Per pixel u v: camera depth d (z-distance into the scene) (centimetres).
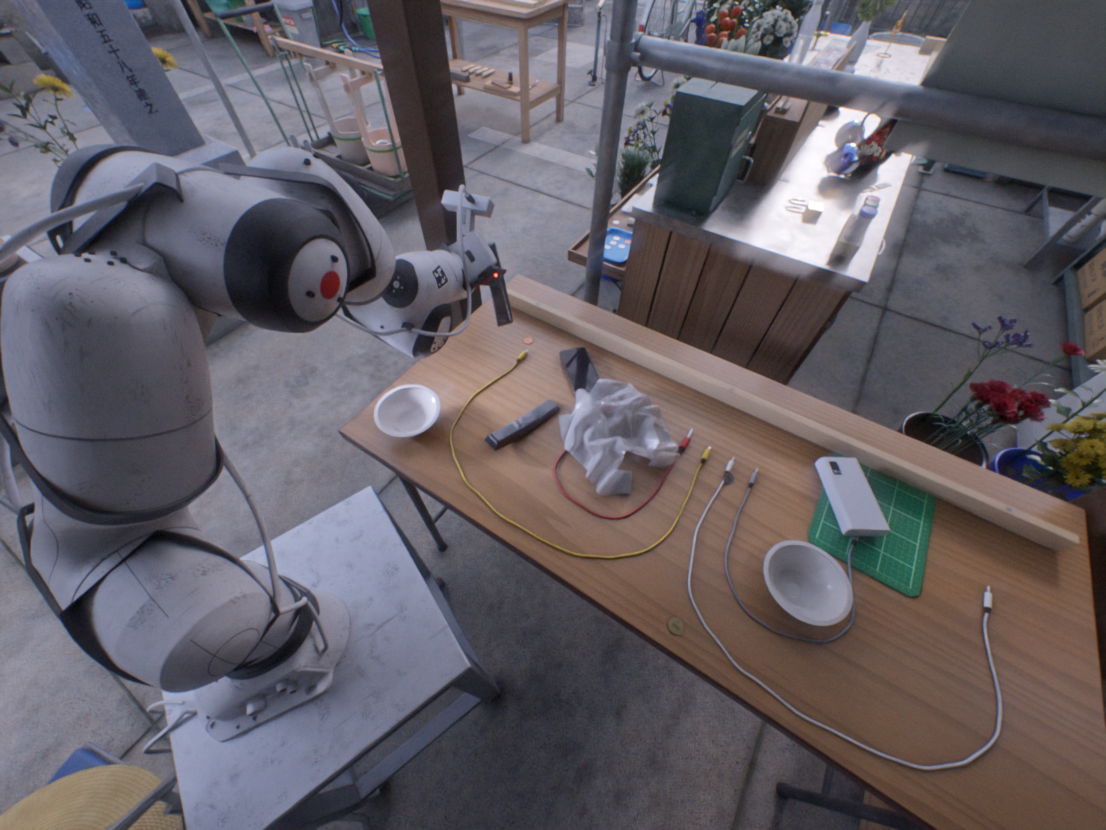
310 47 228.2
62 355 27.1
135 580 36.5
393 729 63.2
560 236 260.2
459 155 108.9
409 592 73.0
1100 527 77.1
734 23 192.7
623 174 196.0
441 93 96.3
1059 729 60.7
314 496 158.4
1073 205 286.4
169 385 31.2
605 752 115.6
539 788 111.1
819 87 77.8
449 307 72.8
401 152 245.8
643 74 396.2
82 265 27.8
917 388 192.0
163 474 33.3
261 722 61.8
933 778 57.4
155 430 31.5
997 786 57.0
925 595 71.0
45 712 119.8
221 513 154.2
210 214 30.6
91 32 146.6
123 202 29.8
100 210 30.8
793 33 194.2
